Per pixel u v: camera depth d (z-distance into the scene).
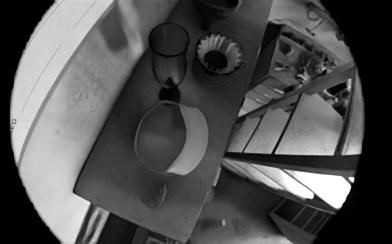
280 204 1.617
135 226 0.780
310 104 0.611
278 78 1.259
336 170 0.289
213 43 0.373
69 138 0.262
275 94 1.519
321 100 0.623
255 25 0.476
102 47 0.248
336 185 0.554
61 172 0.272
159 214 0.342
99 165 0.349
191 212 0.350
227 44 0.375
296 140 0.572
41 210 0.231
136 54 0.381
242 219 1.592
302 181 0.544
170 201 0.350
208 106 0.404
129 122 0.375
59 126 0.225
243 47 0.452
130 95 0.389
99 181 0.342
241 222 1.585
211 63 0.383
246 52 0.450
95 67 0.254
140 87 0.395
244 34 0.463
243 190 1.655
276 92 1.482
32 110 0.154
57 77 0.174
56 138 0.228
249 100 1.869
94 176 0.343
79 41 0.182
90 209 0.508
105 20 0.223
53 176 0.250
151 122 0.381
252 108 1.853
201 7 0.384
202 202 0.357
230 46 0.368
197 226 1.535
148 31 0.385
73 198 0.355
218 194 1.621
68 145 0.266
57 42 0.151
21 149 0.152
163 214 0.343
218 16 0.394
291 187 0.795
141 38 0.367
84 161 0.349
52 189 0.257
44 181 0.228
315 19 1.052
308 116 0.598
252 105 1.861
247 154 0.742
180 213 0.347
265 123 0.850
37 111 0.162
